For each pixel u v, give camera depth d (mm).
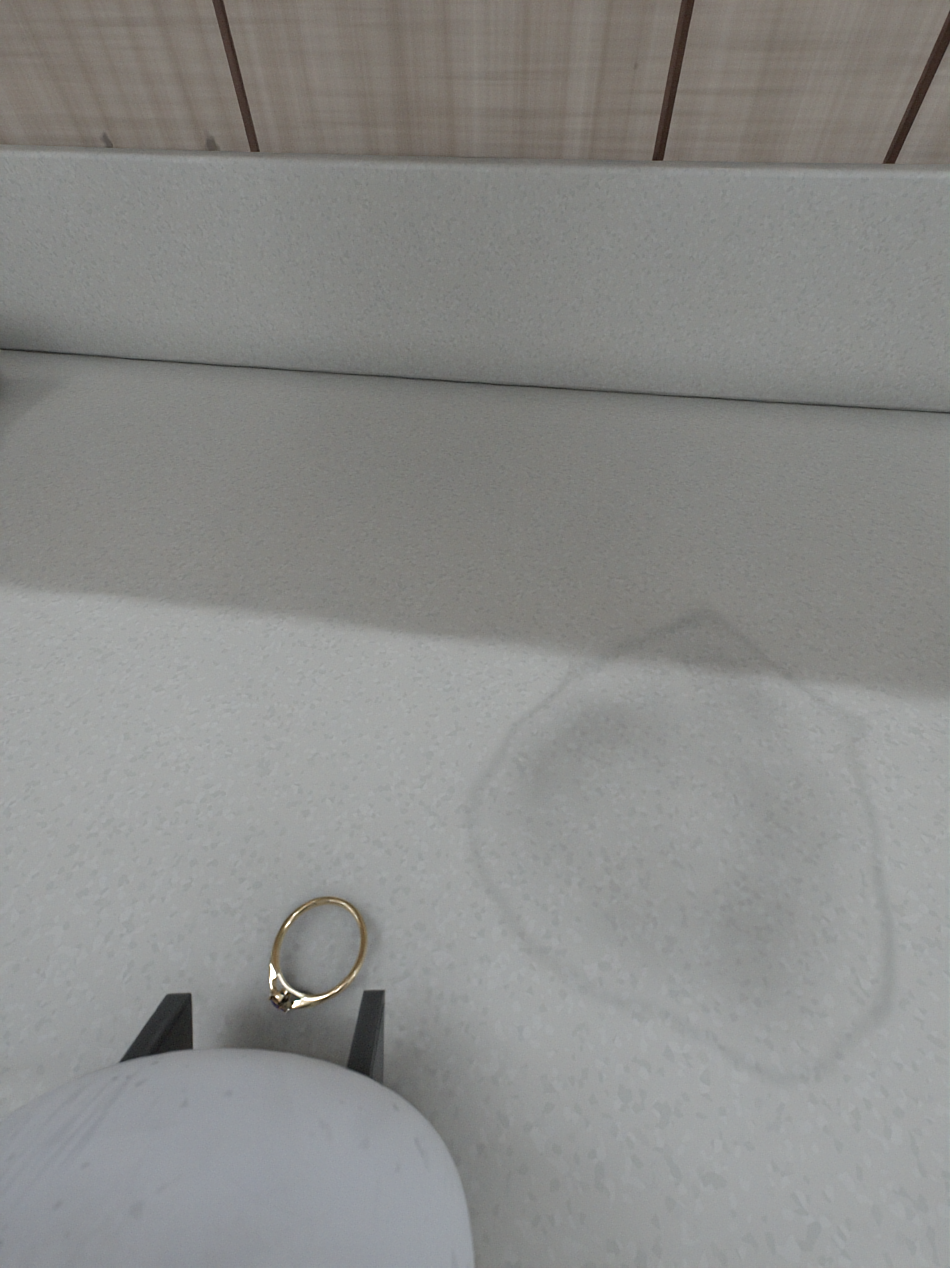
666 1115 105
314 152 267
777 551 216
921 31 210
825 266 250
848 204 233
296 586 204
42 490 247
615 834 141
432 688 172
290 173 256
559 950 123
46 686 173
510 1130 103
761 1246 94
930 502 237
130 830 142
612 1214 96
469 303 285
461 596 200
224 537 224
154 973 121
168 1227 52
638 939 125
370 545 220
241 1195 56
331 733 161
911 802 146
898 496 241
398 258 275
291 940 125
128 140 276
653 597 199
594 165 238
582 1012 116
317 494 244
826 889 132
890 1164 100
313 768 154
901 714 165
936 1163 101
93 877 134
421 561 213
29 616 194
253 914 129
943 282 248
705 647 183
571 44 226
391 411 296
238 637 187
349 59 240
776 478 251
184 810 146
